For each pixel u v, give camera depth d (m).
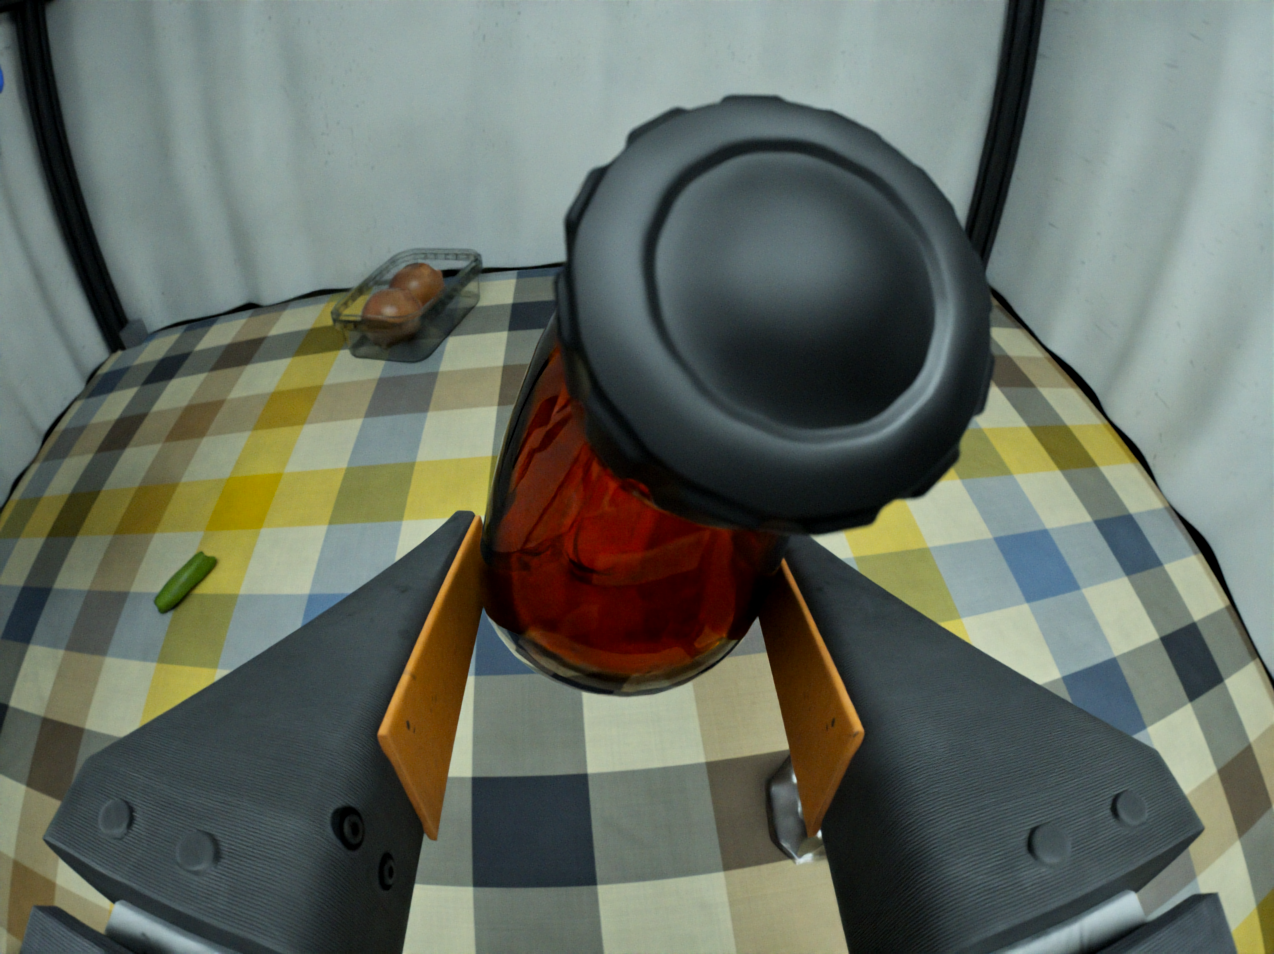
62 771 0.264
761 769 0.334
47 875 0.195
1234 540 0.403
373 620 0.066
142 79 0.473
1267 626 0.332
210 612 0.395
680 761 0.339
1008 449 0.549
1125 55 0.400
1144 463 1.692
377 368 0.635
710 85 0.658
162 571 0.420
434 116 0.648
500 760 0.336
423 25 0.551
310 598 0.414
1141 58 0.380
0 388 0.453
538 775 0.330
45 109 0.392
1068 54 0.501
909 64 0.620
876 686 0.057
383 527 0.469
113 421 0.582
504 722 0.355
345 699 0.053
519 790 0.322
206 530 0.457
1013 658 0.379
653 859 0.294
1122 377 0.568
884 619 0.068
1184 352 0.463
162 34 0.432
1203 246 0.394
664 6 0.567
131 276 0.673
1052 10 0.490
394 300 0.610
